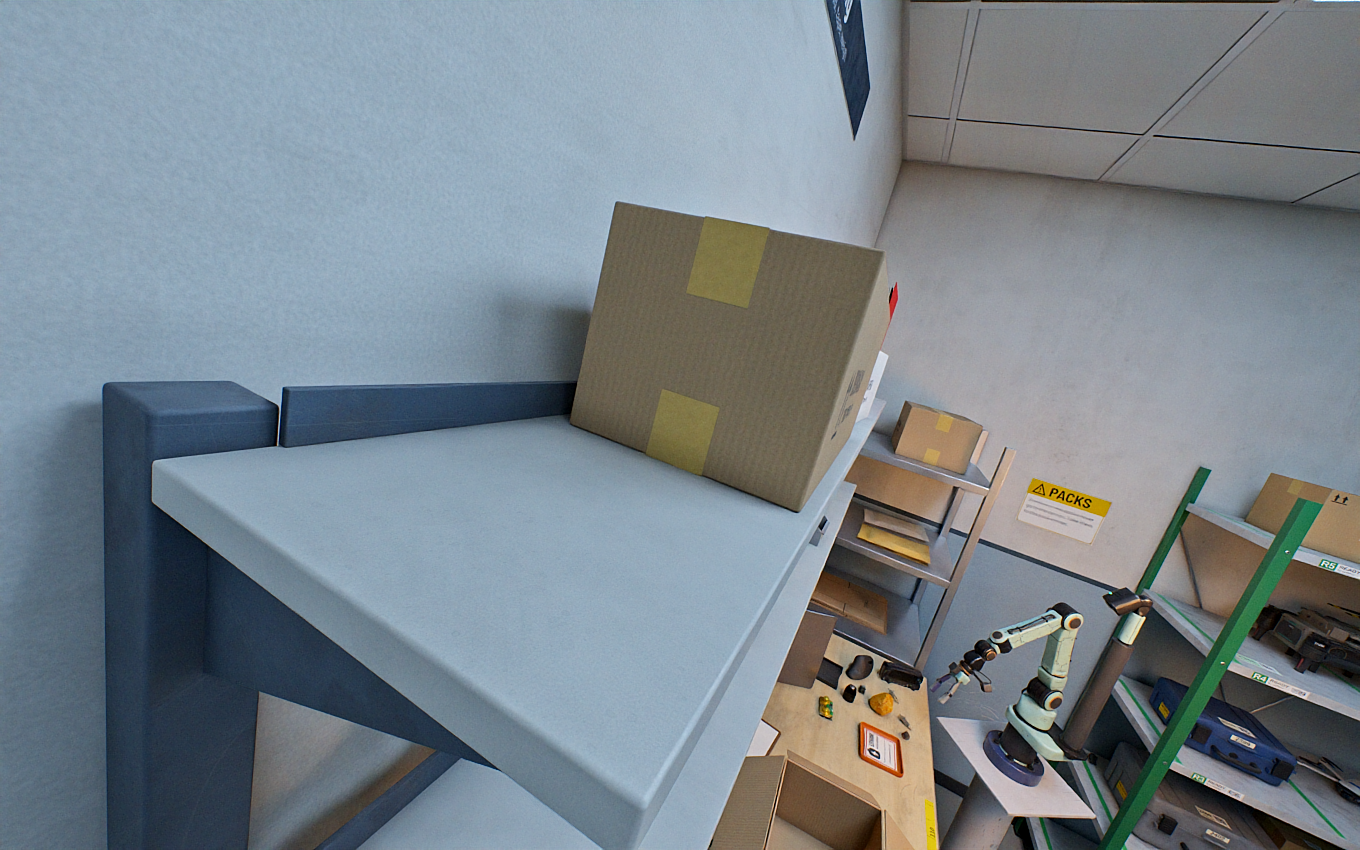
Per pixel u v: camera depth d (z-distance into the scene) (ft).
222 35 0.682
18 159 0.569
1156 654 6.514
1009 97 5.015
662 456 1.167
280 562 0.519
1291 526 4.551
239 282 0.786
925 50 4.641
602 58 1.323
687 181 1.924
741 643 0.570
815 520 1.052
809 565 3.344
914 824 3.844
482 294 1.219
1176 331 6.107
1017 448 6.922
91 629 0.760
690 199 1.990
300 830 1.246
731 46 1.895
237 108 0.719
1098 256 6.344
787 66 2.427
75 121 0.596
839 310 0.977
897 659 6.002
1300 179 5.086
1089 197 6.321
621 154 1.520
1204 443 6.106
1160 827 5.429
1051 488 6.797
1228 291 5.879
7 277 0.588
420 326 1.095
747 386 1.068
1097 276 6.368
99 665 0.782
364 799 1.417
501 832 1.279
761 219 2.782
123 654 0.720
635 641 0.523
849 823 3.404
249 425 0.711
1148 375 6.260
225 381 0.771
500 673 0.436
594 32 1.270
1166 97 4.409
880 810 3.313
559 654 0.476
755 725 1.851
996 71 4.669
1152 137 5.032
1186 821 5.382
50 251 0.610
